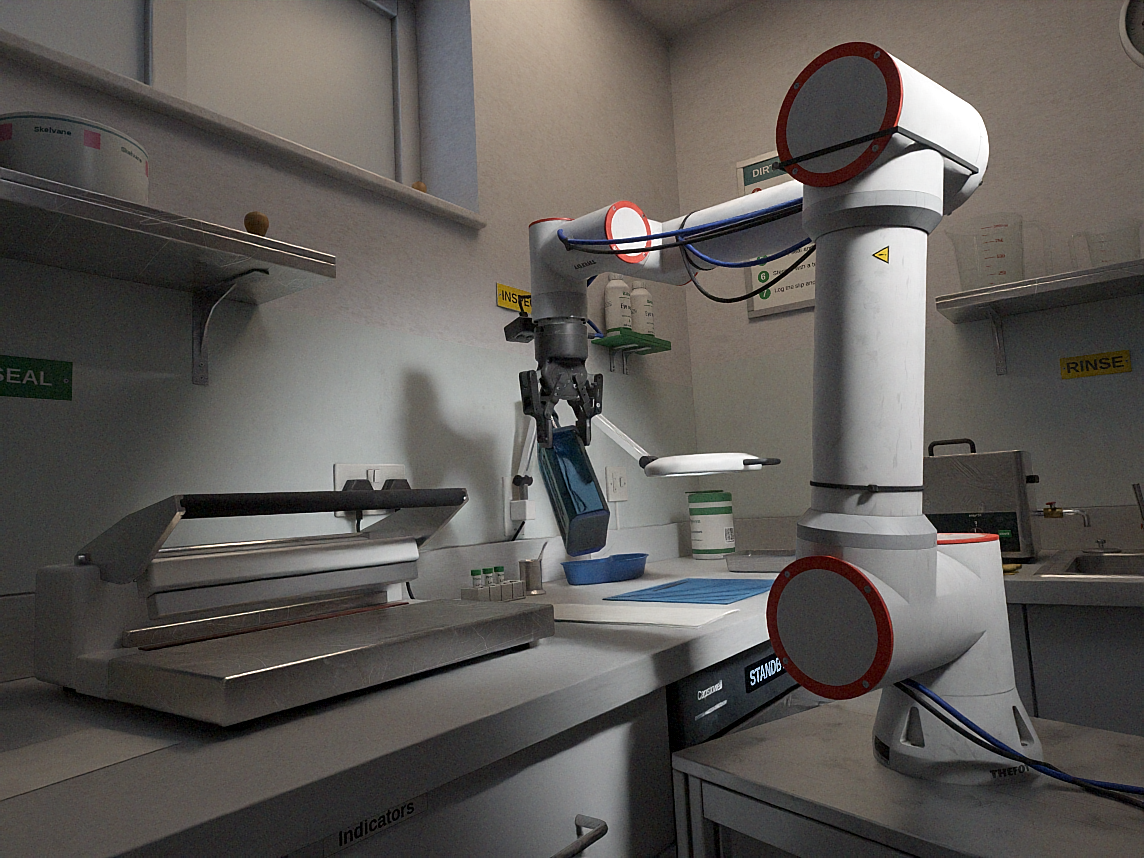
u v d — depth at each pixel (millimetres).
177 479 1036
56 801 460
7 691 785
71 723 642
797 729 861
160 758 533
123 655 702
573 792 737
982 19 1872
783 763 756
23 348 907
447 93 1670
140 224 845
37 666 766
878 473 632
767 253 936
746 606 1101
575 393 1082
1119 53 1703
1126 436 1657
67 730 620
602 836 704
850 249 645
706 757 785
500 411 1579
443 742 561
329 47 1566
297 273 1018
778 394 2124
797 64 2146
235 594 773
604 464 1864
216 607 755
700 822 769
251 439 1129
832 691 630
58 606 744
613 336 1836
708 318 2267
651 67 2292
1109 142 1706
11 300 903
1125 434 1658
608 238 952
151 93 1040
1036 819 602
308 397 1214
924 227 643
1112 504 1665
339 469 1238
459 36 1657
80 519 937
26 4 1124
